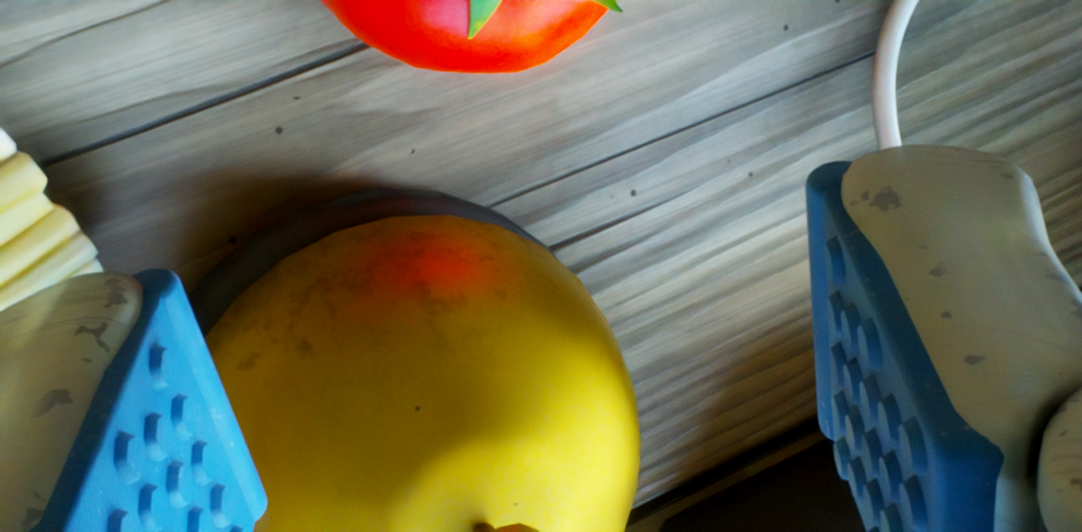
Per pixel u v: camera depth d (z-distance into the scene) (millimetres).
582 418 202
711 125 250
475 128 229
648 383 259
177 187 210
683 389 264
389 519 186
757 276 264
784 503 262
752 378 270
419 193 219
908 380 68
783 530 254
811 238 86
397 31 183
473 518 190
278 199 218
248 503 98
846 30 258
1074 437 61
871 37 261
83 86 200
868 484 81
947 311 70
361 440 186
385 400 187
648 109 243
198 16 205
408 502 186
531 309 199
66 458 74
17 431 75
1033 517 65
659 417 263
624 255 249
